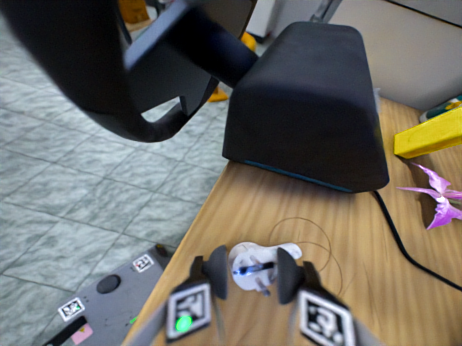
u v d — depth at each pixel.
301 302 0.061
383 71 0.284
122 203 0.771
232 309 0.108
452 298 0.141
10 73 1.038
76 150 0.861
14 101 0.940
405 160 0.231
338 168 0.120
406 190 0.200
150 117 1.076
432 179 0.192
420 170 0.226
